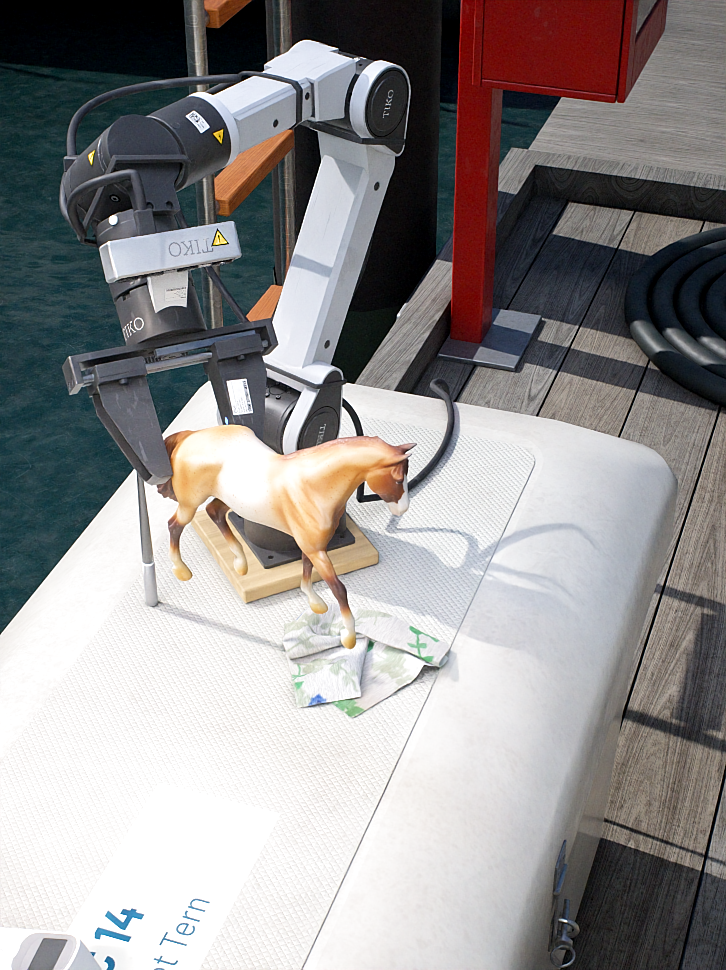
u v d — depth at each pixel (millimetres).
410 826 1244
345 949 1149
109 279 1102
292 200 2410
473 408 1730
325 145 1391
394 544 1524
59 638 1424
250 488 1098
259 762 1294
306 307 1407
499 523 1551
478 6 2553
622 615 1536
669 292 3133
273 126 1265
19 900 1181
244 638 1416
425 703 1350
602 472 1642
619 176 3494
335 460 1067
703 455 2755
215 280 1474
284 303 1420
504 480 1608
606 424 2833
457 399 2901
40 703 1352
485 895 1232
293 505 1084
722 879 2004
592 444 1674
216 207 2144
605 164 3540
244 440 1116
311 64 1297
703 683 2293
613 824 2078
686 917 1957
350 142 1369
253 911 1172
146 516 1398
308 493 1079
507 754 1331
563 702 1411
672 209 3495
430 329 2962
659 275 3224
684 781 2139
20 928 1161
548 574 1501
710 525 2594
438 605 1452
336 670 1360
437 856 1226
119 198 1158
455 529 1543
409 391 2891
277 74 1286
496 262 3323
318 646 1388
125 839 1227
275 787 1272
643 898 1981
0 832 1234
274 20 2260
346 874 1202
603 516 1601
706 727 2221
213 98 1219
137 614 1443
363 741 1313
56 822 1243
